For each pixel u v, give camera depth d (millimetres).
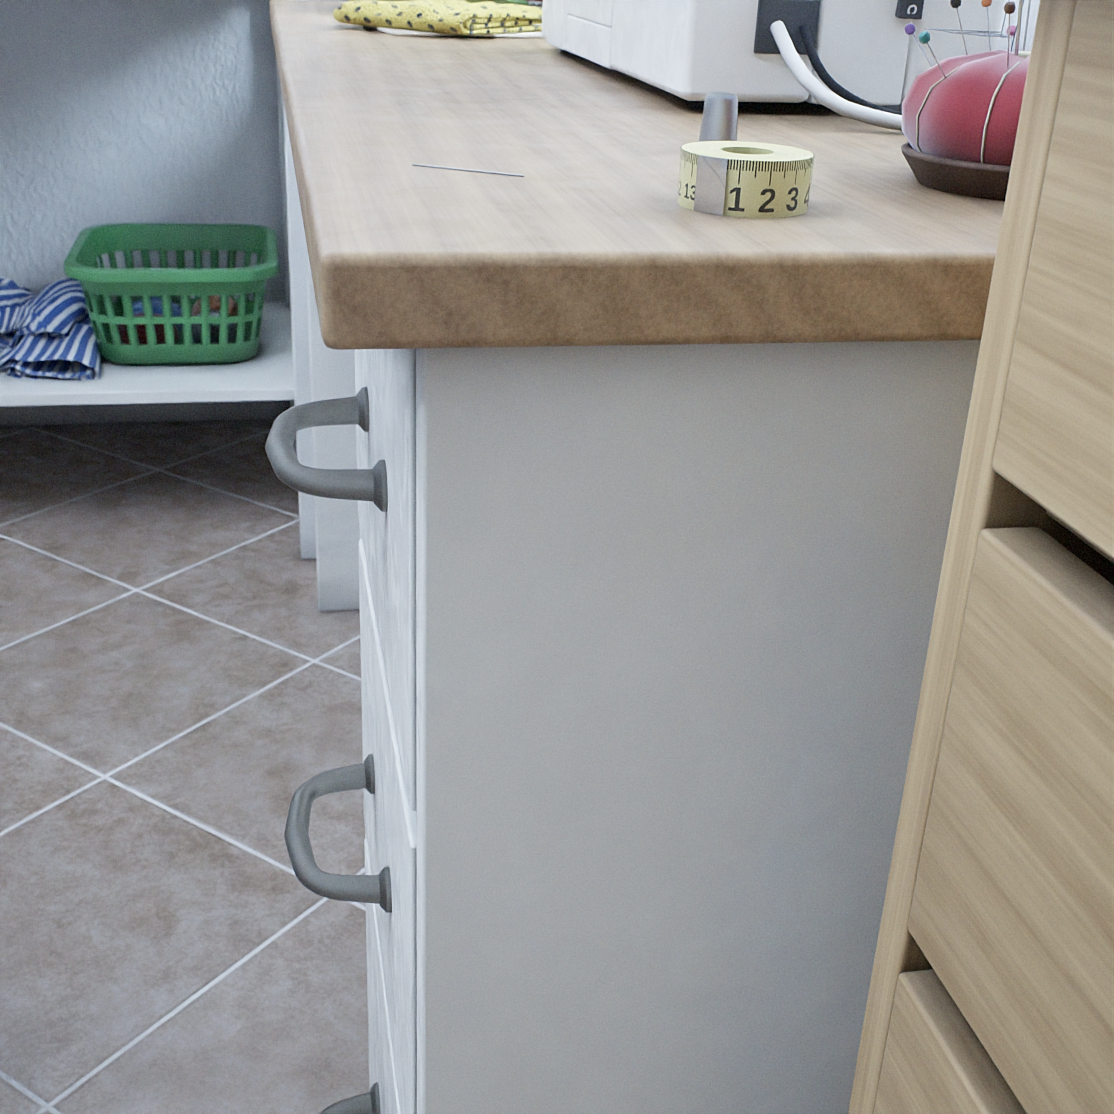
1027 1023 354
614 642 468
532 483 438
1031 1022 352
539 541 447
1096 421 312
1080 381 318
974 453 372
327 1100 1060
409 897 525
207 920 1244
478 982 519
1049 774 338
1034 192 337
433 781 478
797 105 761
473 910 504
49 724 1532
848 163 569
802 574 472
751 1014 553
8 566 1894
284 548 1984
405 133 598
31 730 1519
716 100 573
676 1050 553
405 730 509
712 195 450
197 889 1283
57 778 1438
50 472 2215
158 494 2149
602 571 456
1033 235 339
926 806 410
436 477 431
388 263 381
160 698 1592
